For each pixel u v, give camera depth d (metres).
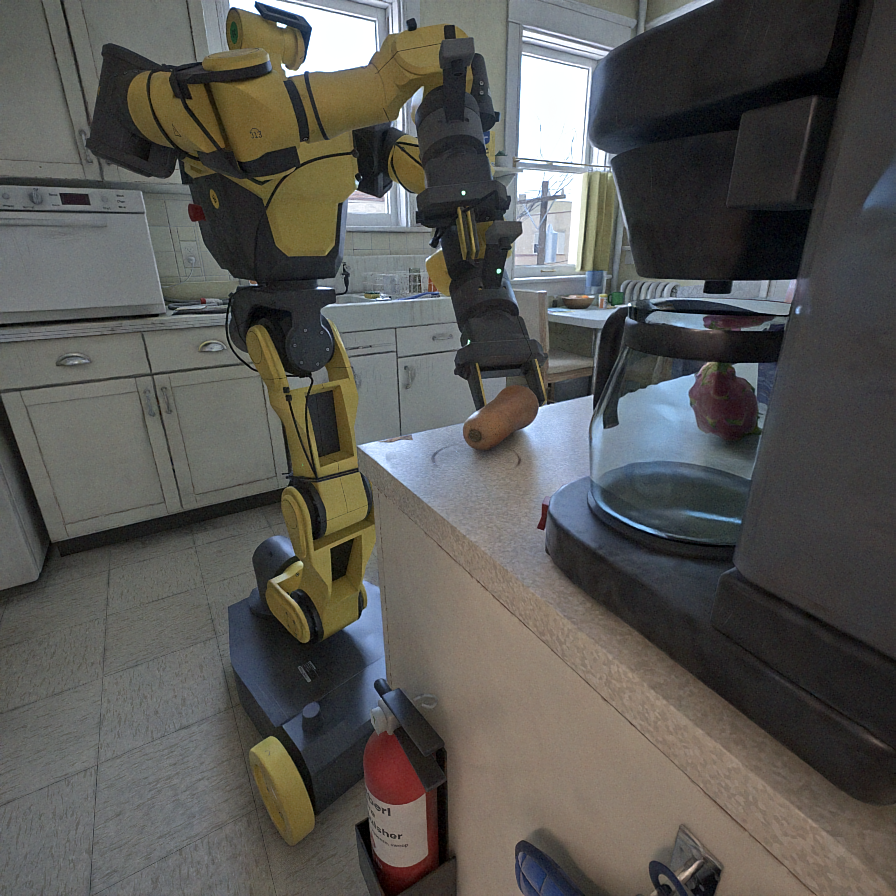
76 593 1.788
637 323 0.308
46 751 1.218
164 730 1.267
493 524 0.429
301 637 1.212
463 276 0.682
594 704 0.310
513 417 0.594
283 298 0.924
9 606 1.727
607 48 3.193
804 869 0.211
